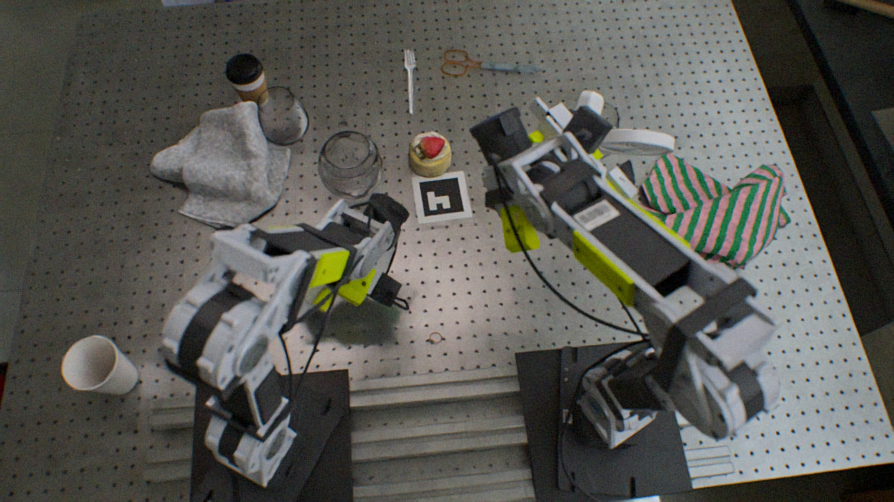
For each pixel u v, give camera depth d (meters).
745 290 0.521
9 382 0.963
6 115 2.176
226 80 1.216
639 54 1.271
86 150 1.142
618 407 0.723
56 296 1.024
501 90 1.223
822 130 2.163
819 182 2.150
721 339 0.501
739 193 1.064
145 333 1.002
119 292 1.030
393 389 0.943
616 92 1.229
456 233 1.092
